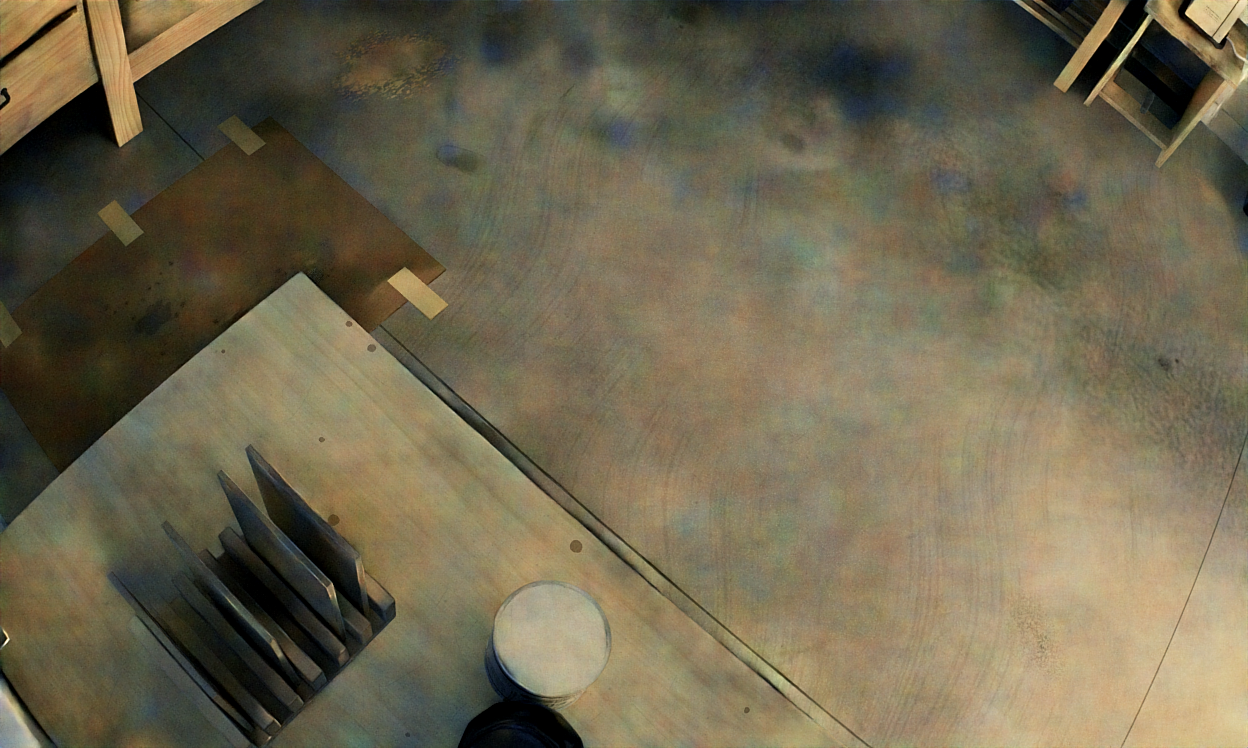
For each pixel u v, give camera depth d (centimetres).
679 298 197.2
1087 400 208.3
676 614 73.9
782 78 236.0
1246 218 259.3
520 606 64.3
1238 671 182.7
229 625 61.8
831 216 216.9
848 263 211.3
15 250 169.9
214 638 64.2
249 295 176.8
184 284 174.8
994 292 217.1
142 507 68.5
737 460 182.5
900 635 172.1
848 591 174.3
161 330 169.3
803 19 249.8
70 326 165.1
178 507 69.2
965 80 253.3
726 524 175.8
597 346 187.9
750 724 70.9
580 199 204.1
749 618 168.1
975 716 167.1
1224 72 221.6
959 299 213.6
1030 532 188.4
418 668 67.8
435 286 186.7
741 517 177.1
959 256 220.0
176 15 179.4
